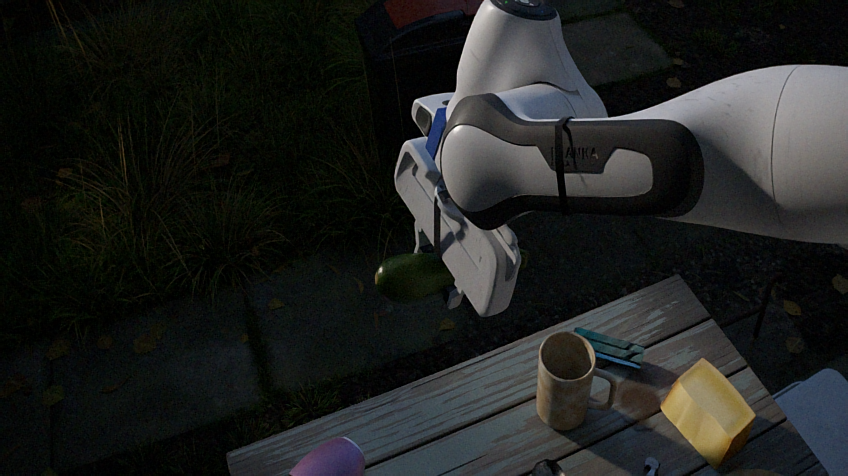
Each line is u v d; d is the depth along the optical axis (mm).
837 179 496
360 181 2569
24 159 2856
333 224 2488
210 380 2137
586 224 2535
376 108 2597
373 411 1159
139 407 2074
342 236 2517
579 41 3325
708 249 2445
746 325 2221
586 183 611
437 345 2209
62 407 2071
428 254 940
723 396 1101
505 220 684
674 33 3375
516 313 2283
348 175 2678
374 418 1150
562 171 617
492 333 2234
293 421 2045
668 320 1265
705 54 3255
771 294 2304
